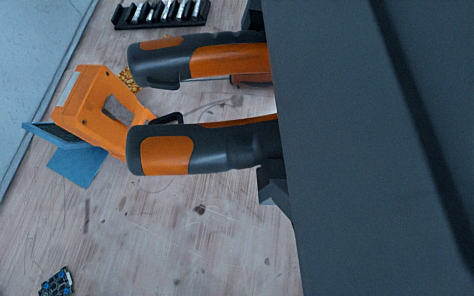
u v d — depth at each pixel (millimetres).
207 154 101
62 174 369
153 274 292
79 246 323
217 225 298
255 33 125
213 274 279
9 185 378
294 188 60
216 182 319
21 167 393
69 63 464
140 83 123
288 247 274
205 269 282
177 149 100
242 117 347
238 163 104
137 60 116
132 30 464
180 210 314
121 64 435
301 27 60
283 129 67
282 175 101
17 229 351
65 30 467
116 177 351
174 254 295
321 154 50
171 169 102
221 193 312
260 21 131
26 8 402
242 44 121
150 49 118
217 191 314
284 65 68
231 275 275
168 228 309
